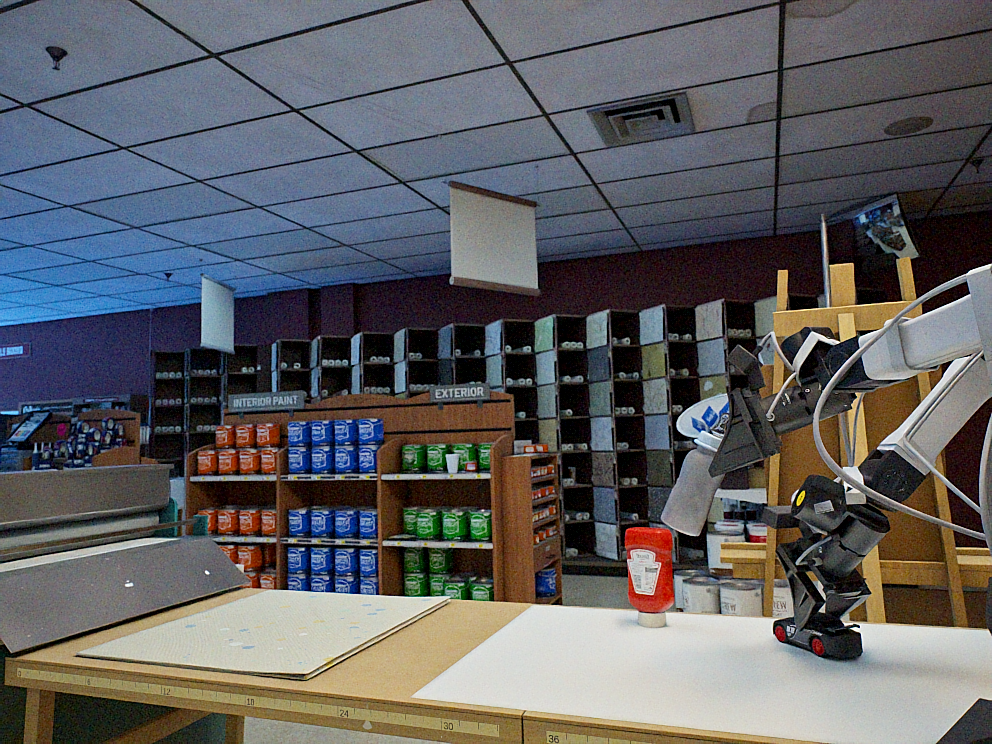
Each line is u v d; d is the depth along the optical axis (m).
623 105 3.902
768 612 1.873
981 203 5.878
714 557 3.314
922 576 1.764
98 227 5.816
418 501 5.136
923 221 6.242
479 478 4.581
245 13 2.989
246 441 5.503
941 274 6.161
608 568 6.083
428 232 6.235
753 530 3.610
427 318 7.858
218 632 1.280
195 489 5.444
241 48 3.248
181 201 5.268
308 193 5.168
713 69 3.566
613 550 6.131
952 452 6.027
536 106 3.911
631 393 6.482
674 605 4.992
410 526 4.940
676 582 3.383
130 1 2.883
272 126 4.061
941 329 0.788
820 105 4.008
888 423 1.751
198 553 1.681
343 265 7.312
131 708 1.471
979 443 5.965
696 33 3.239
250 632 1.274
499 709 0.895
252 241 6.361
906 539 1.772
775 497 1.828
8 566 1.416
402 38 3.208
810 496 1.023
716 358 5.987
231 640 1.224
